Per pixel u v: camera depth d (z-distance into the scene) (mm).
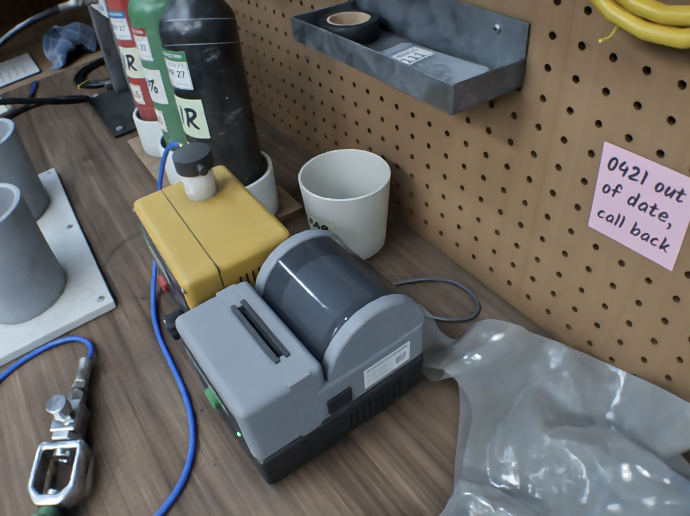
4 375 495
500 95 386
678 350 377
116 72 972
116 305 569
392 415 452
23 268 510
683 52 280
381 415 453
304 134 763
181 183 518
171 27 476
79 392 461
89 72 1125
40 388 487
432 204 576
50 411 415
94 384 489
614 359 442
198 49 487
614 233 385
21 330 530
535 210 449
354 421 428
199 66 499
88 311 547
